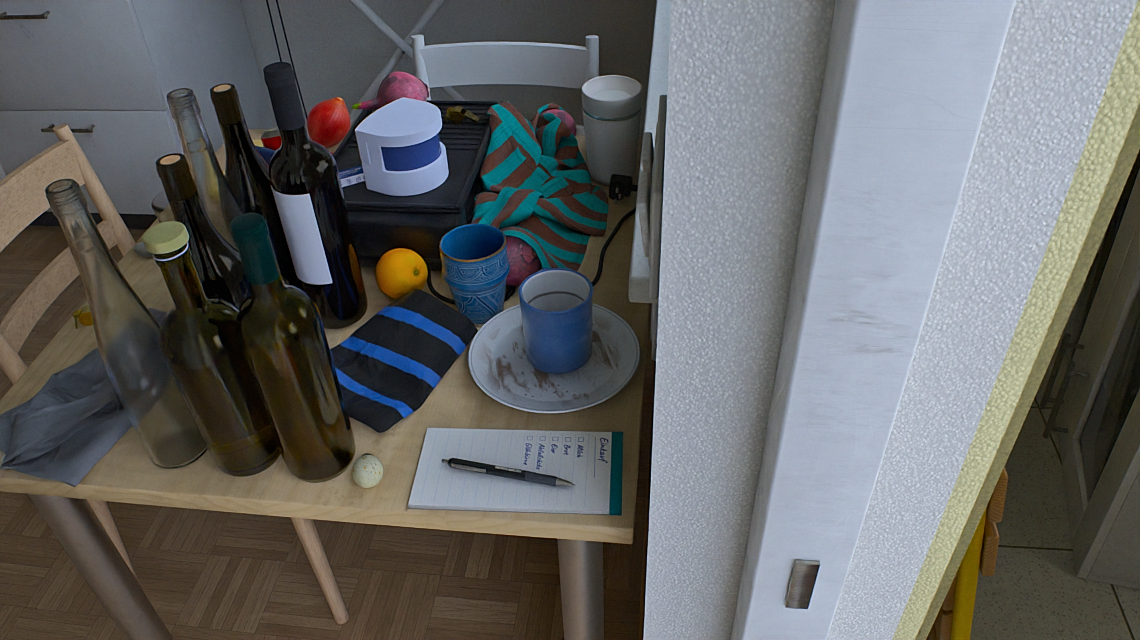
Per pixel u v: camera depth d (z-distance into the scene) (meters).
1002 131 0.460
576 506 0.831
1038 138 0.460
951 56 0.384
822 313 0.486
